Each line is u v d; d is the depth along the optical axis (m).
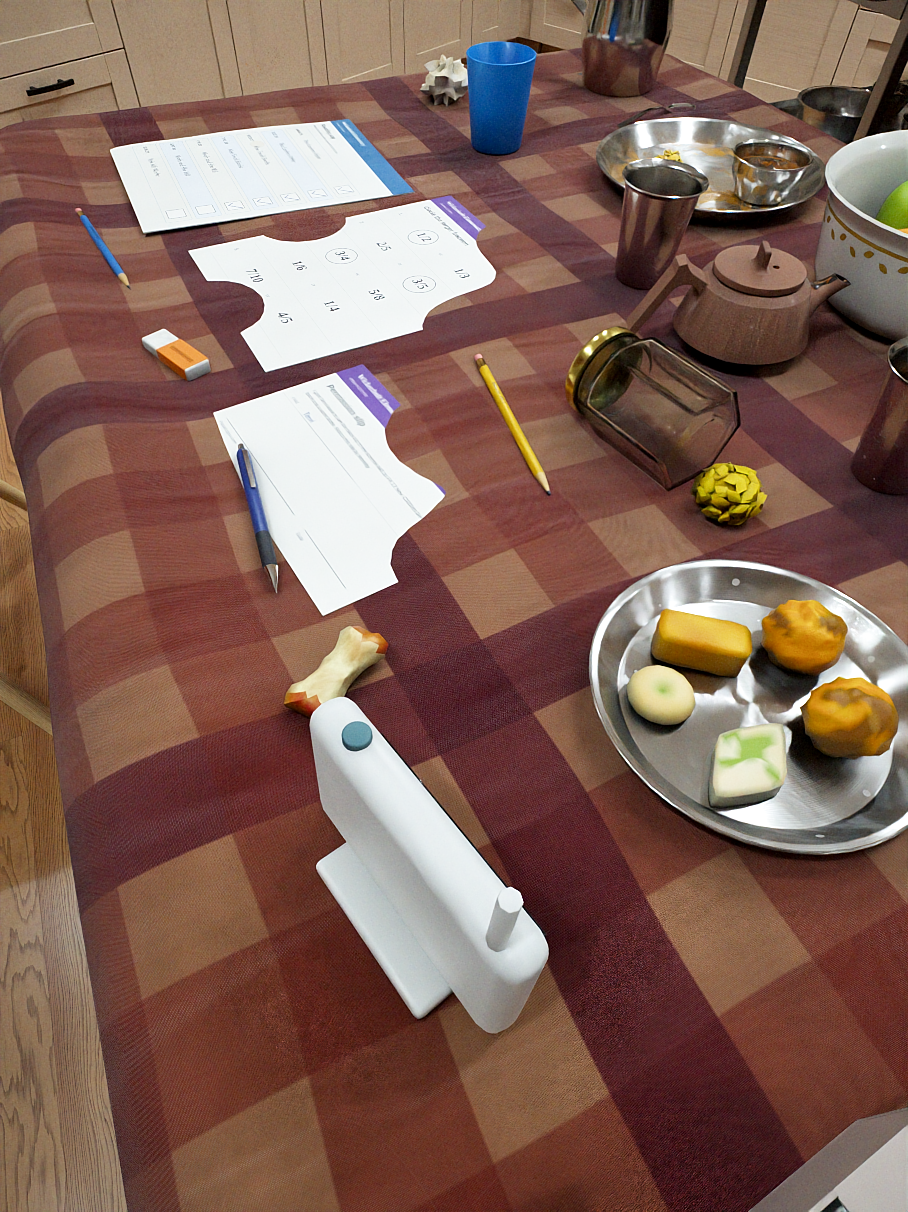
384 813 0.278
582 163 0.861
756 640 0.438
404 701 0.412
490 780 0.383
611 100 0.983
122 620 0.430
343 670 0.401
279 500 0.508
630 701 0.404
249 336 0.630
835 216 0.615
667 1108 0.298
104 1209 0.867
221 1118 0.288
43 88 1.982
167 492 0.499
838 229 0.615
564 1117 0.295
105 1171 0.888
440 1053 0.306
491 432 0.554
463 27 2.946
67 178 0.793
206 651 0.420
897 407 0.476
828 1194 0.235
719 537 0.494
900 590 0.468
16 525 1.537
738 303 0.572
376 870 0.322
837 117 1.303
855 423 0.571
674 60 1.065
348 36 2.604
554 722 0.405
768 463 0.541
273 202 0.780
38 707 1.142
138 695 0.399
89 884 0.357
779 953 0.334
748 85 2.743
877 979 0.329
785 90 2.678
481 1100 0.297
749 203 0.796
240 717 0.394
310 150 0.864
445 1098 0.296
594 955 0.332
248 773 0.374
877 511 0.511
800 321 0.584
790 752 0.393
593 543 0.487
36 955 1.031
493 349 0.624
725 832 0.348
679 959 0.332
